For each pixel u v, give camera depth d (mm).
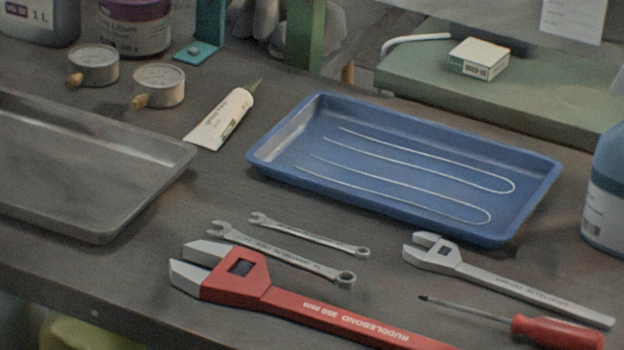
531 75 2173
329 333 1646
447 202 1876
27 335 2412
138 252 1749
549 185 1880
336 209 1851
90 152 1919
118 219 1748
